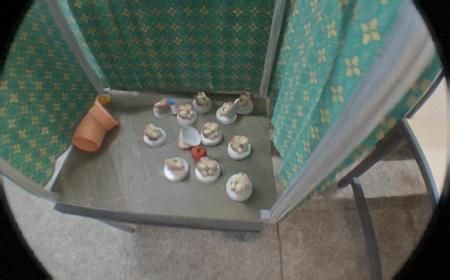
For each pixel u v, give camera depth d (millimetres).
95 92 998
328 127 390
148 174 743
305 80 509
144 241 1285
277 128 760
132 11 699
